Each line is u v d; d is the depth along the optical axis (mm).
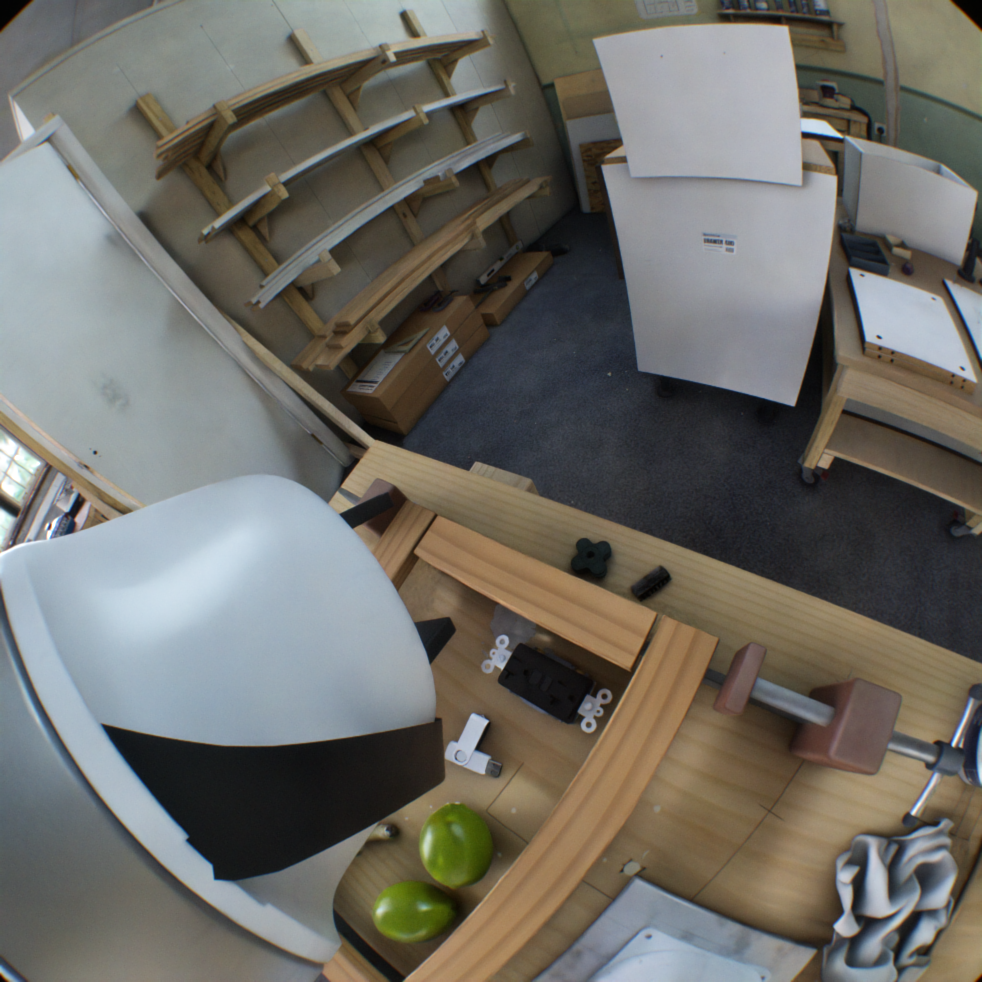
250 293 1257
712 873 168
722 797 201
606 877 196
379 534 382
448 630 97
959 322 422
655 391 1365
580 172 2338
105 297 680
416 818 269
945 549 634
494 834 244
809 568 841
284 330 1446
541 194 1925
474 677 328
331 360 1356
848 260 647
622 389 1431
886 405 538
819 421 773
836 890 110
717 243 703
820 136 478
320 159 953
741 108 376
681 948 130
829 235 497
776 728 211
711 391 1268
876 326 498
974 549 569
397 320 1907
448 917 184
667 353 1107
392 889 203
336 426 1841
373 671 54
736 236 656
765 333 824
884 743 120
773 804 180
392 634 60
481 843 211
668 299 935
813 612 241
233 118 625
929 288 501
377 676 54
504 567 311
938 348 406
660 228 759
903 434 691
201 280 1072
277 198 900
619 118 534
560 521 380
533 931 151
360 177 1383
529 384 1641
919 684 163
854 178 611
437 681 337
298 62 825
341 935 182
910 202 474
